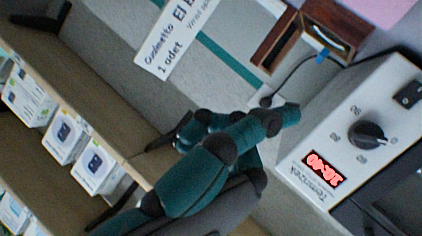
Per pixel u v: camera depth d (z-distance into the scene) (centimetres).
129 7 78.7
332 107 32.6
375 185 30.4
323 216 70.5
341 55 39.3
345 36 30.9
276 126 12.0
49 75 66.3
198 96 76.4
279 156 37.4
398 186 55.0
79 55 88.2
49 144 74.2
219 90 74.0
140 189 89.8
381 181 30.1
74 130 69.9
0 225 115.7
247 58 69.7
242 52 69.9
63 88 65.8
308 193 33.2
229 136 11.1
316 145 31.8
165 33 24.5
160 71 26.5
